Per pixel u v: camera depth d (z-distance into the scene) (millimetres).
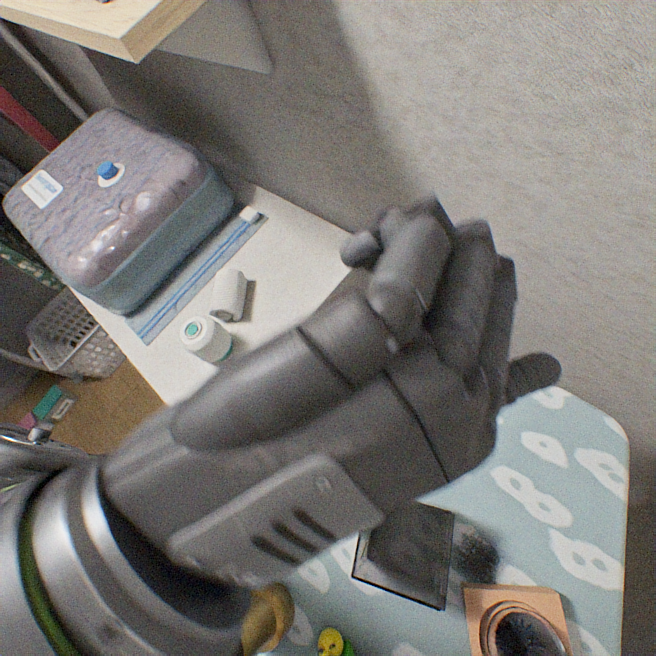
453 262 83
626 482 334
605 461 343
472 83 282
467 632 321
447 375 65
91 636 57
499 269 99
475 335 72
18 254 1102
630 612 503
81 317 1795
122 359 1721
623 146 246
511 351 602
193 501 68
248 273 652
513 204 350
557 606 295
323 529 75
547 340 501
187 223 667
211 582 80
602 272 343
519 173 318
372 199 515
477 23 246
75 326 1796
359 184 507
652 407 461
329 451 66
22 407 1806
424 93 318
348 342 60
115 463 75
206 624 67
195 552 67
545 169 298
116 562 62
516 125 285
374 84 348
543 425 370
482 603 309
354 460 67
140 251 628
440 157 365
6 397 1828
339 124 431
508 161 316
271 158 631
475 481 367
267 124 546
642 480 660
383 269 68
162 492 68
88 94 1165
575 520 332
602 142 253
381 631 339
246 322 608
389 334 61
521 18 227
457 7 246
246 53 395
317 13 327
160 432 75
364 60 333
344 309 62
